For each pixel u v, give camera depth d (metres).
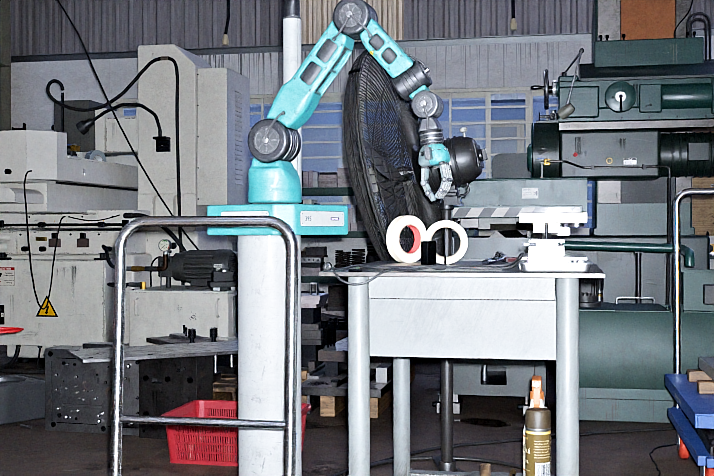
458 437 4.022
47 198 5.742
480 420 4.376
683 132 6.180
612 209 6.313
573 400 2.087
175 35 9.433
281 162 2.629
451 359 3.281
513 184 5.296
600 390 4.351
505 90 8.705
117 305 2.225
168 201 6.428
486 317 2.170
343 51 2.610
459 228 2.550
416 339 2.201
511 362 4.473
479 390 4.502
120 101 9.407
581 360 4.369
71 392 4.155
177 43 9.429
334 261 9.003
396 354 2.210
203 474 3.425
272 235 2.607
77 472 3.459
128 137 6.639
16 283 6.061
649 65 6.125
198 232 6.386
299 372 2.669
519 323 2.157
